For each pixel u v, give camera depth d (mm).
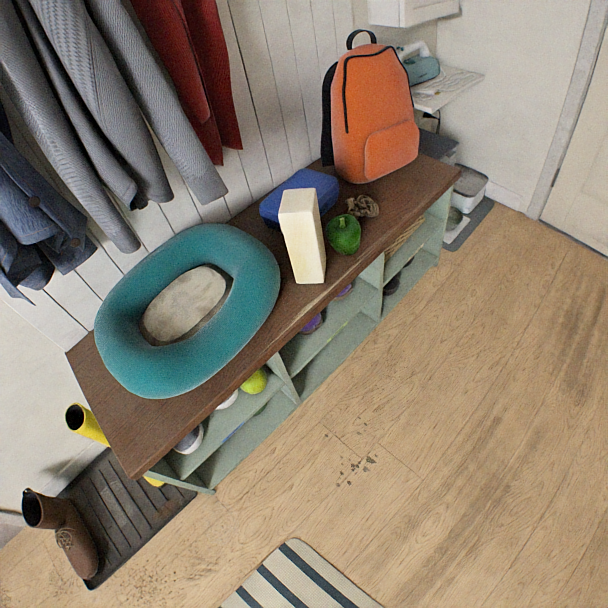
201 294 747
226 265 762
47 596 775
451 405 1027
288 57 799
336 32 848
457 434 971
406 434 1000
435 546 796
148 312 740
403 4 795
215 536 889
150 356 610
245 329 687
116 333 650
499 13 941
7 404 717
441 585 731
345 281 799
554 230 1379
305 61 842
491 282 1271
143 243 811
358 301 1008
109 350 628
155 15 450
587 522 731
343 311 996
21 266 502
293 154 1016
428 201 916
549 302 1176
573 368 1012
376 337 1211
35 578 810
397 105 831
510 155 1328
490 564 736
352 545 835
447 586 726
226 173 882
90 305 780
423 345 1165
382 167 903
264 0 655
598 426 883
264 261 716
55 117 367
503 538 769
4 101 428
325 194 886
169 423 647
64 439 922
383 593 744
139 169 483
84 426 776
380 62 755
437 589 726
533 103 1095
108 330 654
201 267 798
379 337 1209
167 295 761
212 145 727
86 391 713
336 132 876
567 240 1336
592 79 864
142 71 412
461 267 1334
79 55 341
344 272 807
